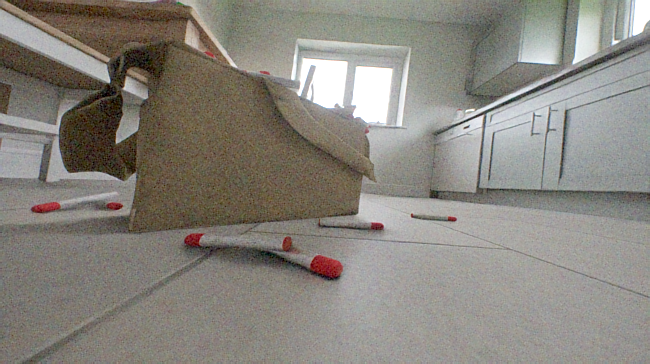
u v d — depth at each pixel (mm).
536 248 238
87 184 684
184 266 126
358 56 2250
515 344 79
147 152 186
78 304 84
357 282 121
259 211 264
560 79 964
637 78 720
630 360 75
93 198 286
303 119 293
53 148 669
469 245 229
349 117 371
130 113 1156
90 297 89
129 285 100
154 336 70
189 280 109
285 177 288
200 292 99
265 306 92
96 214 250
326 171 342
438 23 2084
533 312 102
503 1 1817
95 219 225
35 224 190
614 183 744
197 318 81
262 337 73
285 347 70
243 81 240
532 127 1033
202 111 213
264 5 2037
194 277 113
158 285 102
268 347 69
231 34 2062
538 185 1006
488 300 111
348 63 2247
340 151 348
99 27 623
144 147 185
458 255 189
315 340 74
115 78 201
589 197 856
